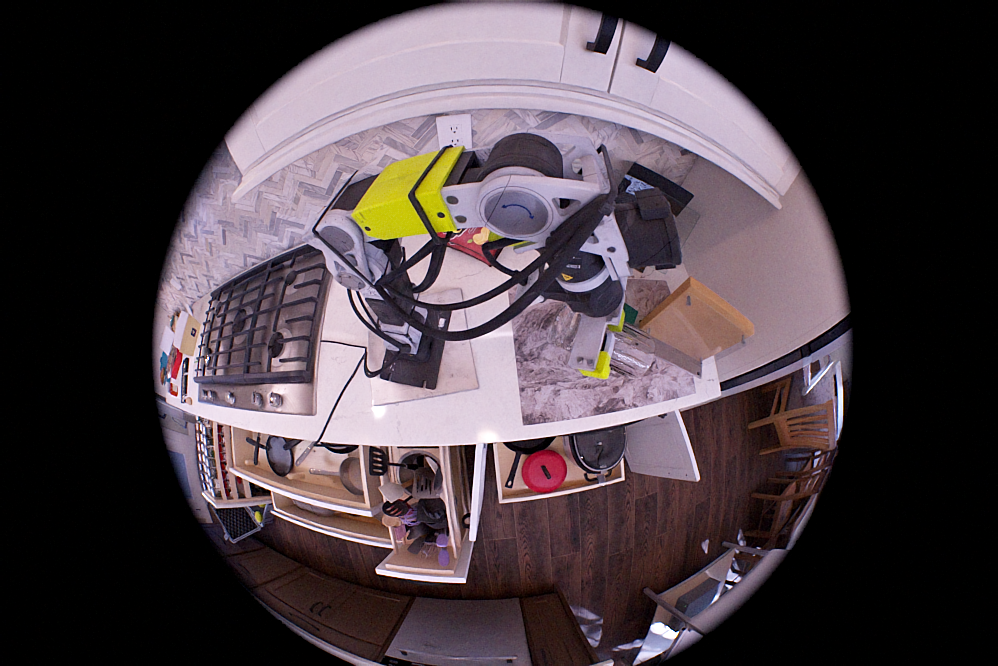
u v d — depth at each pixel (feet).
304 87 0.274
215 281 1.969
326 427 1.671
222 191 0.877
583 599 3.416
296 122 0.413
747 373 1.700
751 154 0.508
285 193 1.483
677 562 3.553
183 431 2.793
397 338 1.357
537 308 2.028
